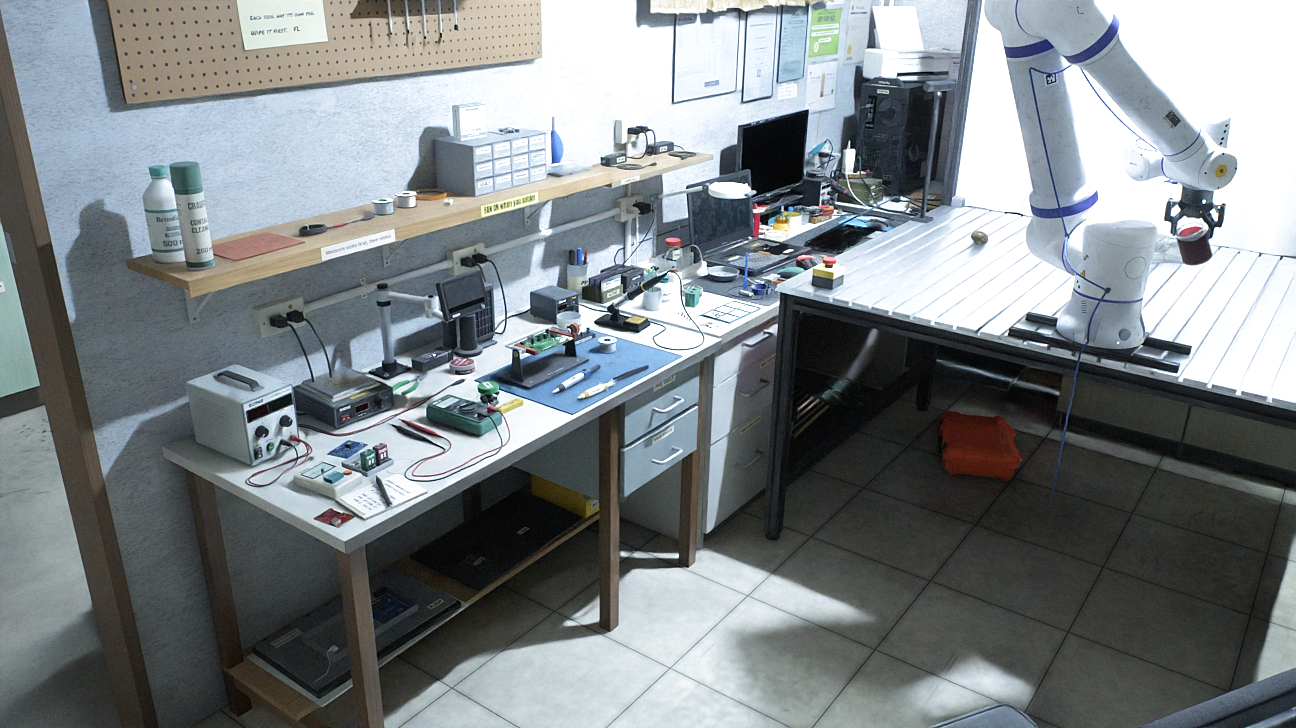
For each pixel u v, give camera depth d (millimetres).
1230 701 1238
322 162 2323
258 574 2459
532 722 2434
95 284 1965
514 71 2757
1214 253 3268
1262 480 3606
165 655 2299
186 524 2261
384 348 2513
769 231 3807
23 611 2809
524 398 2410
